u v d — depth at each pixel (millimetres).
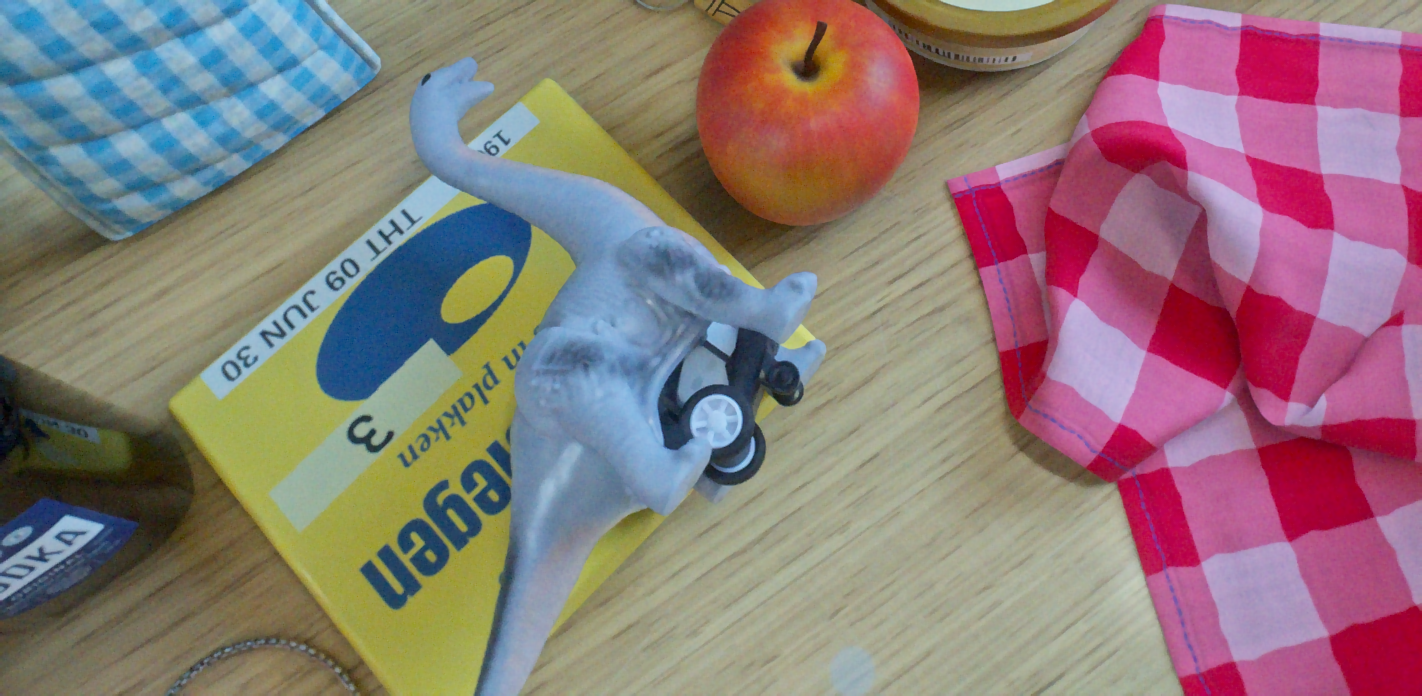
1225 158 429
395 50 470
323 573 377
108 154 392
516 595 338
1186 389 405
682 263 357
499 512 383
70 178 393
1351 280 416
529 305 409
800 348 392
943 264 435
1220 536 396
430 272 413
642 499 330
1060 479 406
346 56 441
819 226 441
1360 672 376
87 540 364
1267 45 465
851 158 393
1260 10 473
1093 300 416
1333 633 383
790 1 413
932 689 382
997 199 443
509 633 335
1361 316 417
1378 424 395
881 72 401
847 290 432
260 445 392
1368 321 418
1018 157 450
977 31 421
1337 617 385
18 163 384
